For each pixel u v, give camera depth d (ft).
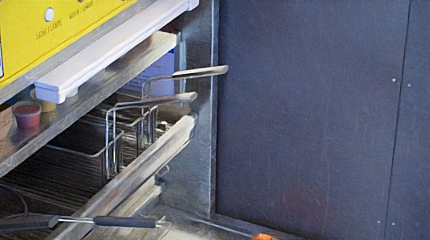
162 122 9.377
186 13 9.076
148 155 8.761
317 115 9.145
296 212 9.679
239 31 9.141
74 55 7.399
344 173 9.270
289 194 9.629
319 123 9.169
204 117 9.421
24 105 7.607
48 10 6.920
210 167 9.631
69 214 8.072
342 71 8.855
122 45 7.634
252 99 9.376
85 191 8.480
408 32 8.442
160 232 9.448
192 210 9.971
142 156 8.742
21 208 8.045
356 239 9.507
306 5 8.747
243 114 9.486
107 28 7.729
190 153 9.696
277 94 9.237
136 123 8.670
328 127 9.146
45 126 7.584
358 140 9.066
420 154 8.855
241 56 9.239
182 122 9.281
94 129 8.660
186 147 9.688
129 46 7.761
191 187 9.859
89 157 8.164
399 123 8.821
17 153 7.258
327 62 8.883
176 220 9.869
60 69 7.210
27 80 6.932
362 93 8.858
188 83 9.376
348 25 8.652
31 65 6.870
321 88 9.014
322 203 9.508
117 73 8.385
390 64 8.630
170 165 9.861
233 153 9.718
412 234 9.220
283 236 9.665
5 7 6.509
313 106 9.125
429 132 8.731
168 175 9.923
